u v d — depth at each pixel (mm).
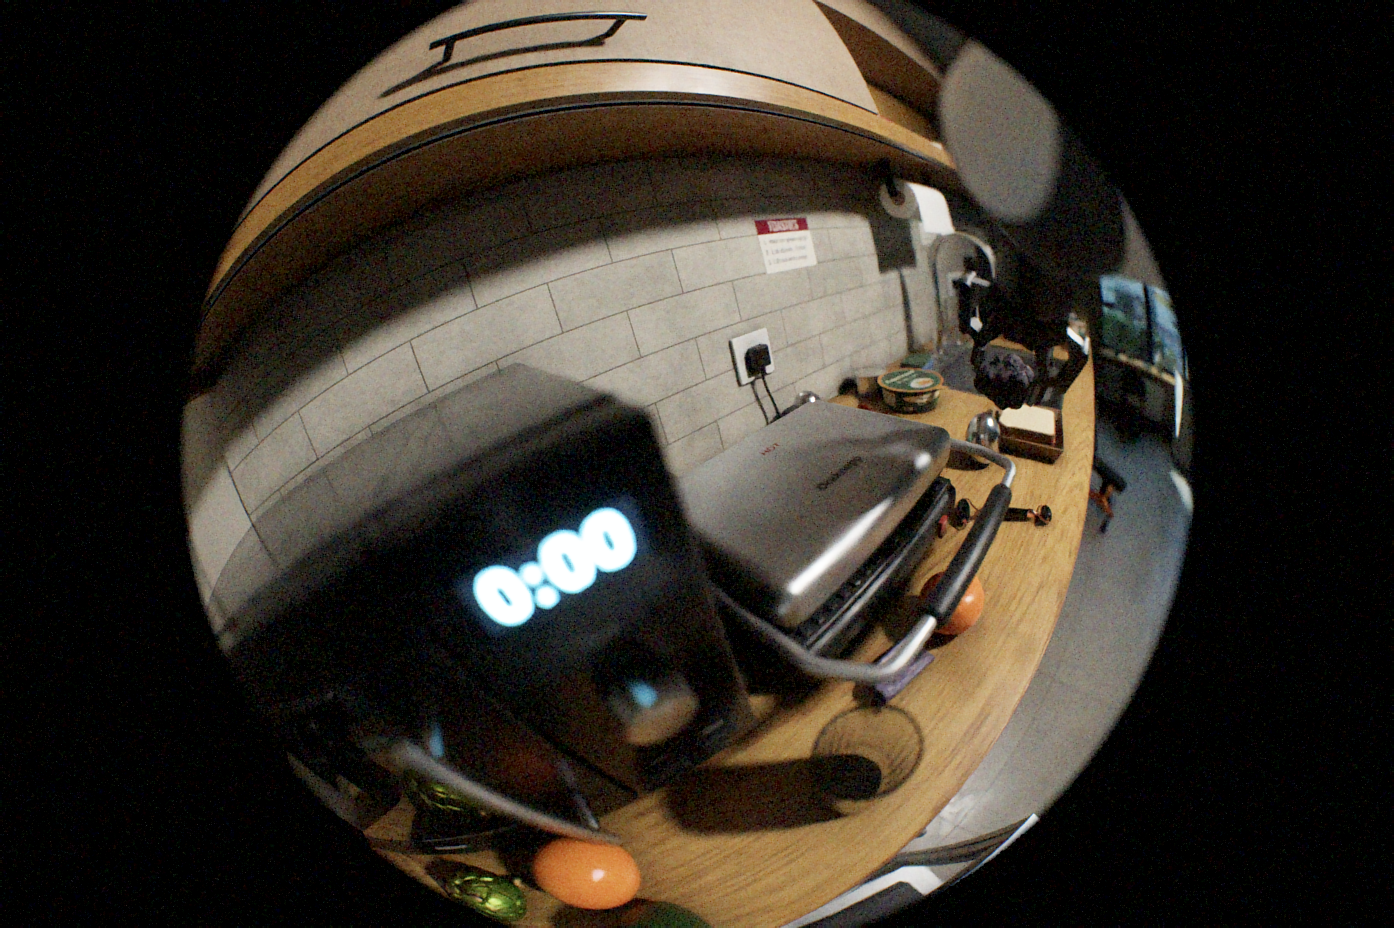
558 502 122
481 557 112
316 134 76
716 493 369
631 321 540
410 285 361
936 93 613
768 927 73
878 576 306
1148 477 902
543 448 124
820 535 279
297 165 82
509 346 459
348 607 86
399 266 343
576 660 142
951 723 196
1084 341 167
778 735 250
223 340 154
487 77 160
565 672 141
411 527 98
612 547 137
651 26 194
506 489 112
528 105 195
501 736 130
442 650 111
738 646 347
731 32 233
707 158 530
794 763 221
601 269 494
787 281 673
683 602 164
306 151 80
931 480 341
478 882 85
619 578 143
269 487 286
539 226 428
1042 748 435
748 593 272
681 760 204
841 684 275
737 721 229
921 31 531
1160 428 992
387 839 82
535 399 191
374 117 117
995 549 331
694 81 247
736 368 657
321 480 235
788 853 146
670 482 144
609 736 166
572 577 131
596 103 241
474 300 415
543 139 297
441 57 115
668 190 504
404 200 274
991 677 212
